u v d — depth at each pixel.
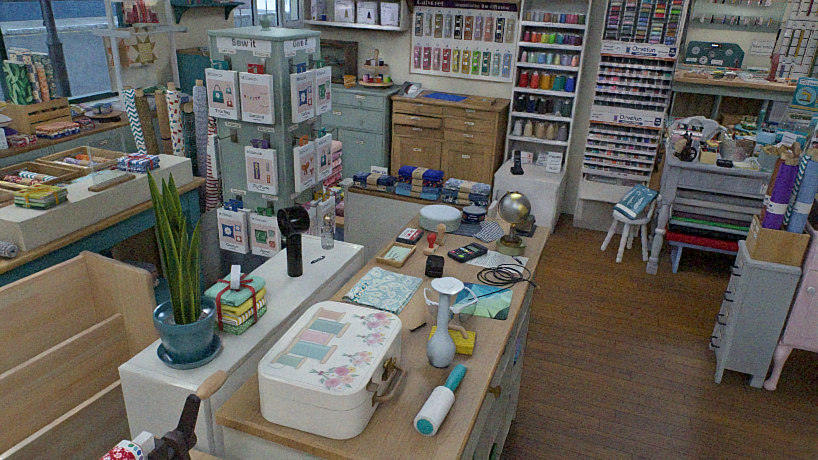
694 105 7.865
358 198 2.561
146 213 2.537
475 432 1.468
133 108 2.921
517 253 1.927
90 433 1.628
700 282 3.746
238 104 2.078
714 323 3.293
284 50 2.019
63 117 4.421
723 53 7.371
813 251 2.483
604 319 3.282
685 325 3.261
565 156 4.598
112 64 4.931
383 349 1.222
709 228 3.656
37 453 1.494
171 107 2.954
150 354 1.328
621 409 2.592
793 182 2.467
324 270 1.737
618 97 4.094
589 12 3.987
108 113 4.609
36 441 1.484
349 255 1.836
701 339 3.137
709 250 3.711
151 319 1.734
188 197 2.766
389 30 4.729
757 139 3.762
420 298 1.648
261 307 1.485
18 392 1.546
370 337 1.261
